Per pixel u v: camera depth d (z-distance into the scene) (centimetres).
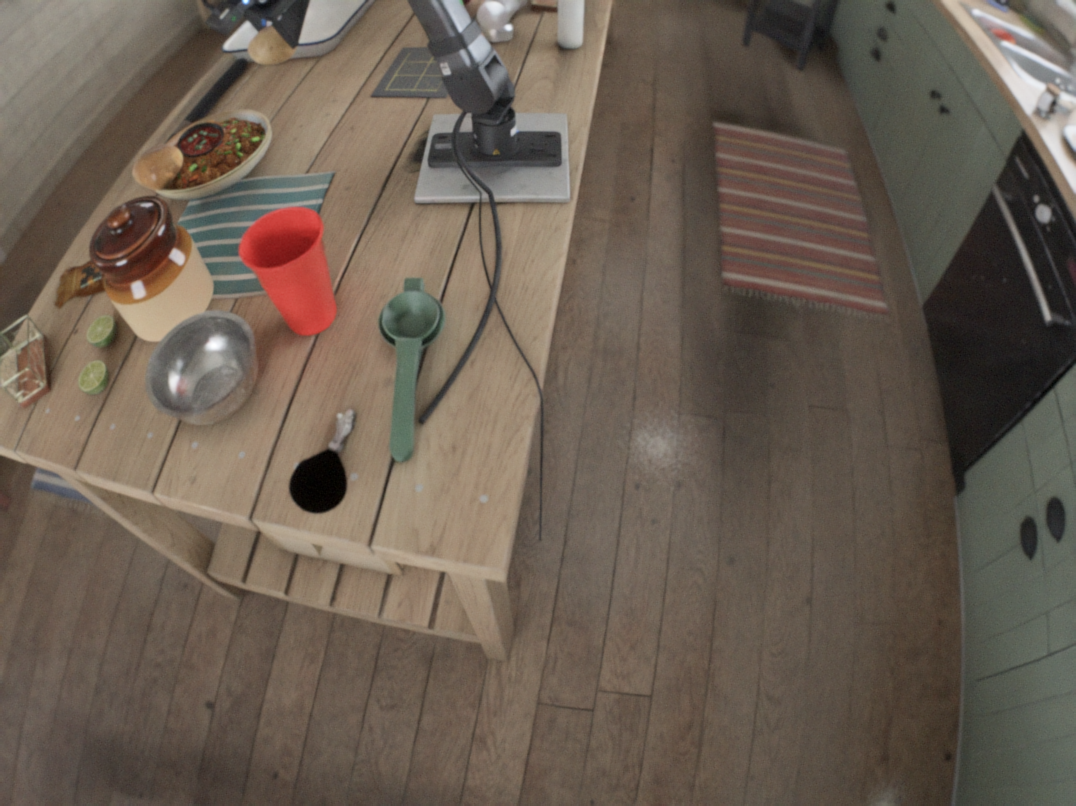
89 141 254.7
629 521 156.4
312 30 116.6
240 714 131.0
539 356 72.0
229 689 134.0
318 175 89.3
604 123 238.0
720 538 153.4
